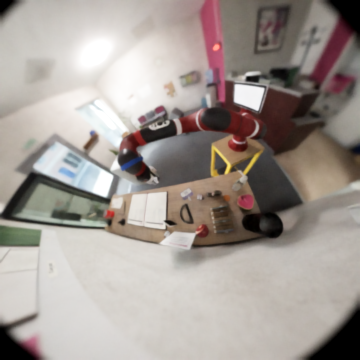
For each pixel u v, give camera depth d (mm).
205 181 599
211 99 2464
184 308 72
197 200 552
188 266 217
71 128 1450
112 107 2930
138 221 628
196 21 876
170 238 377
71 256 162
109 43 829
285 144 876
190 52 1581
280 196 811
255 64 1095
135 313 59
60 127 1198
